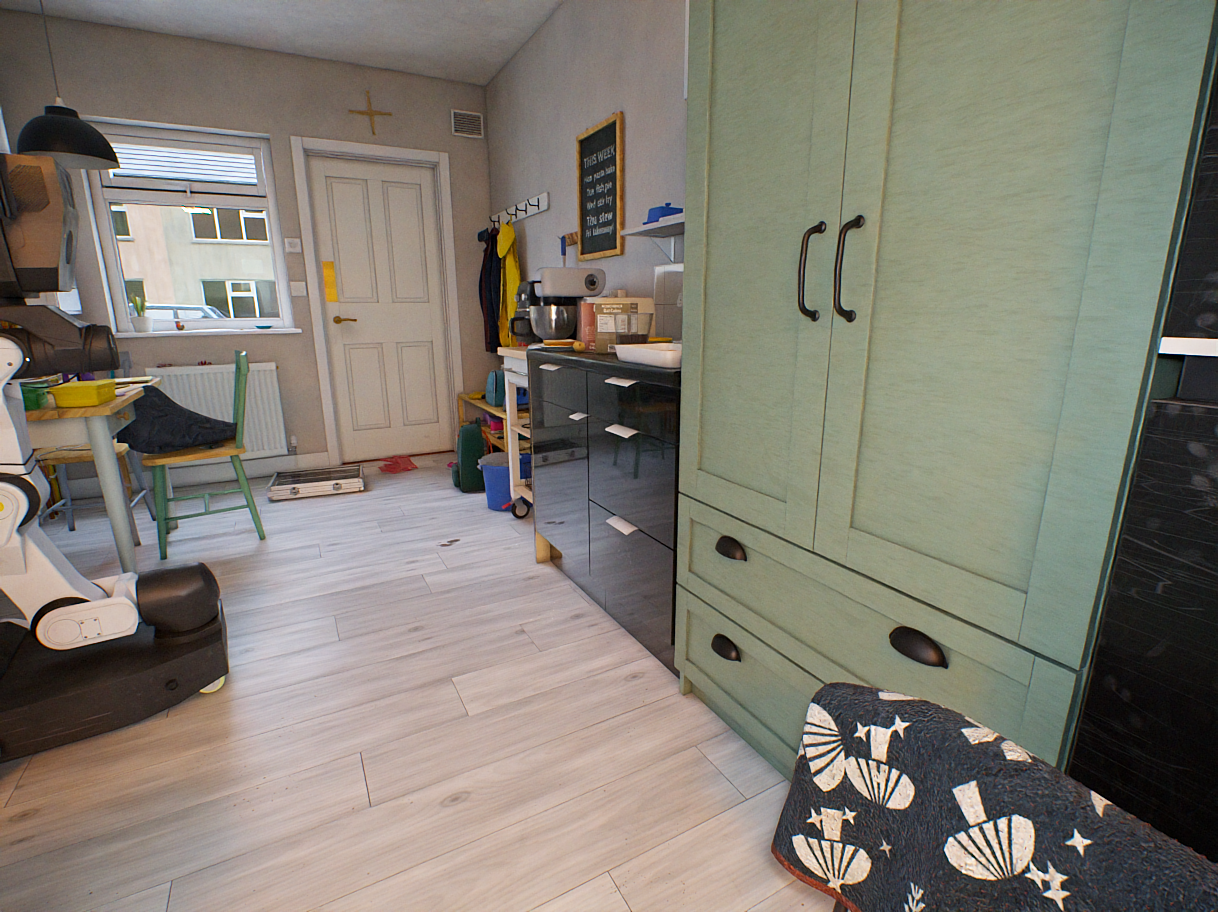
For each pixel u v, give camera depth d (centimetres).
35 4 282.1
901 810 58.5
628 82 248.9
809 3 98.5
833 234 99.4
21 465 138.7
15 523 137.3
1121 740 61.2
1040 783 50.3
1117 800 62.1
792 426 113.1
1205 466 52.9
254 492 351.8
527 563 251.4
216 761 140.8
